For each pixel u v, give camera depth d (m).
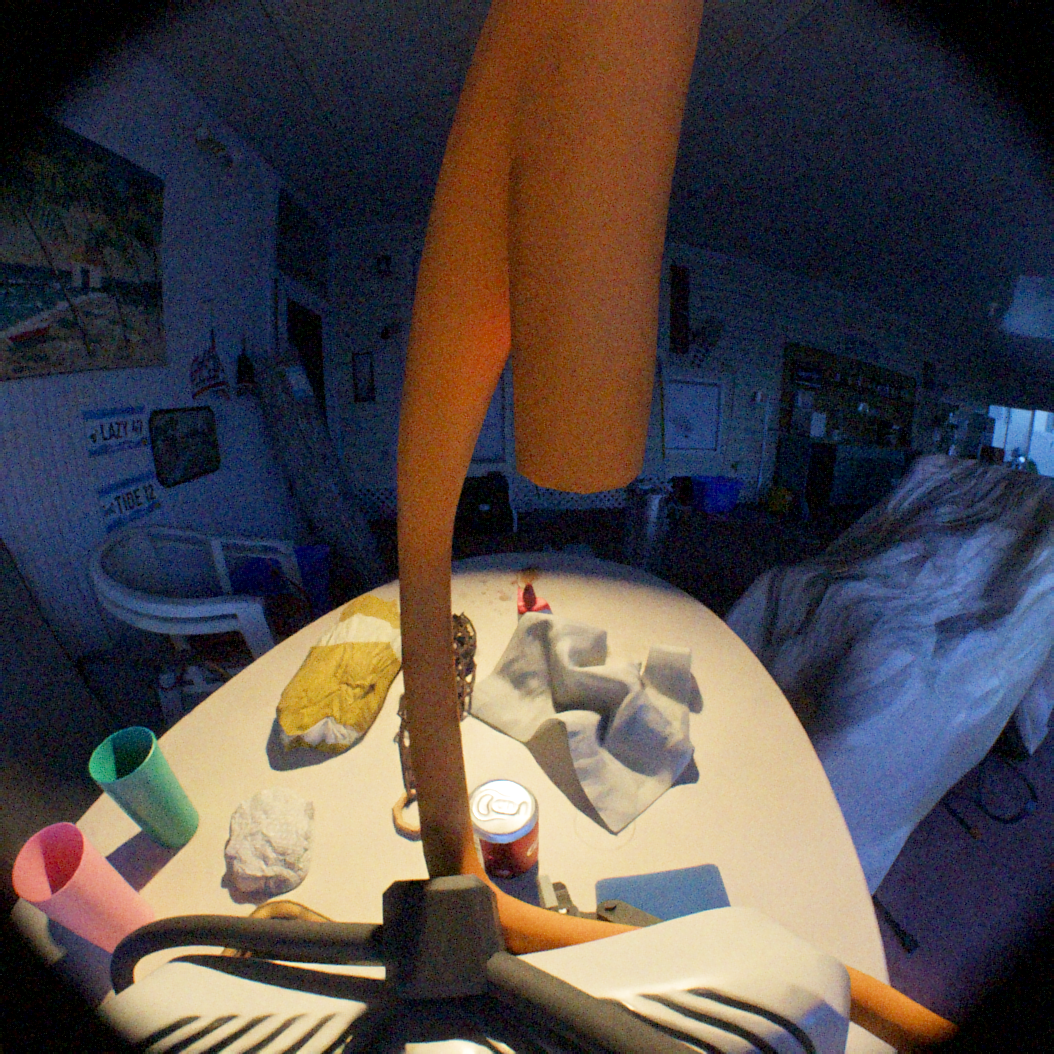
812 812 0.321
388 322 3.210
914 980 0.332
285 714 0.423
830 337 3.997
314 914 0.191
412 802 0.370
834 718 0.669
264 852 0.259
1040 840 0.451
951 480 1.054
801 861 0.270
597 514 3.993
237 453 1.703
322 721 0.436
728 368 3.922
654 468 4.154
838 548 1.153
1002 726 0.674
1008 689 0.602
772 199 1.988
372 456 3.598
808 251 2.782
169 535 1.176
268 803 0.309
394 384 3.423
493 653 0.651
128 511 0.951
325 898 0.248
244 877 0.233
